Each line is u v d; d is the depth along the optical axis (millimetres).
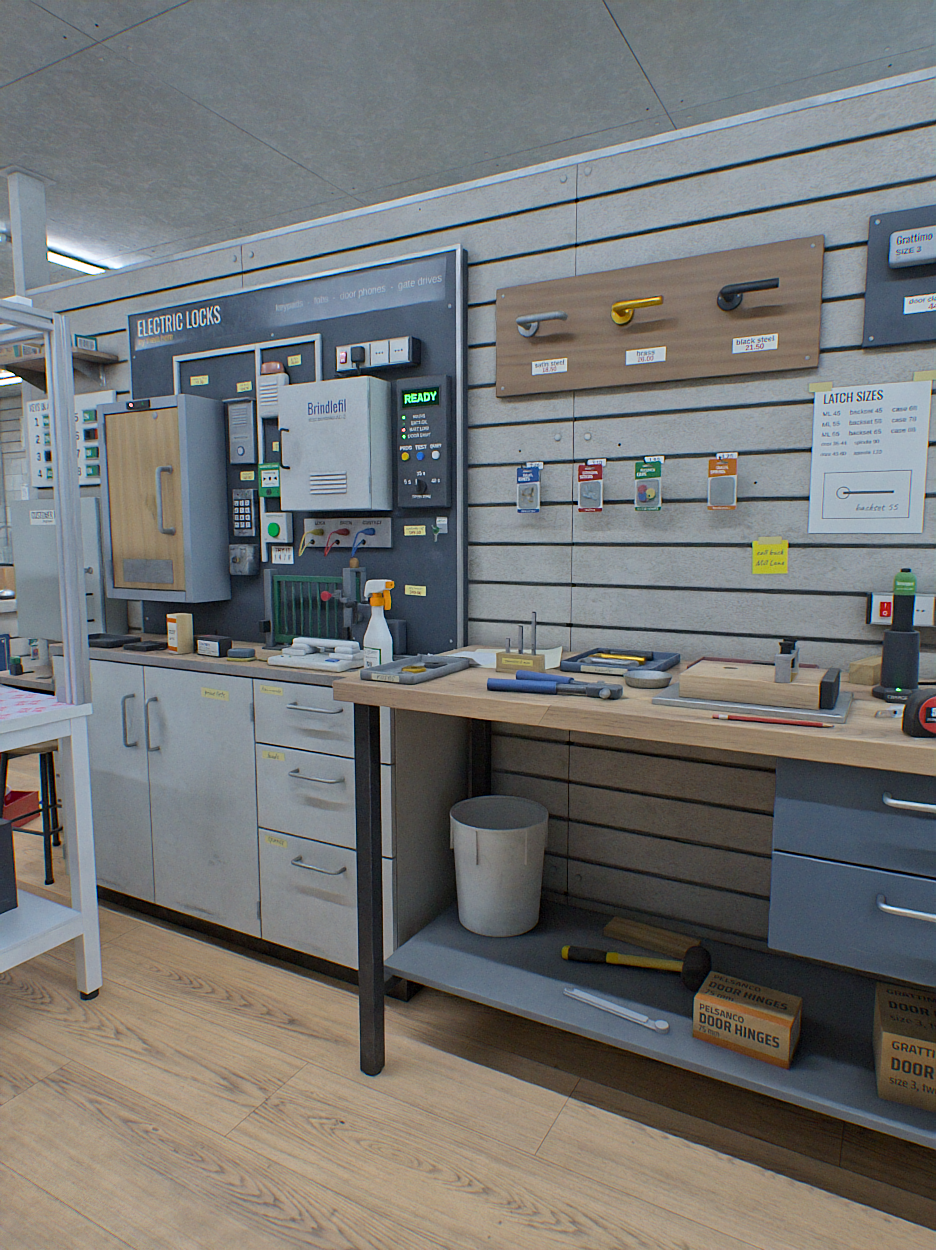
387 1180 1409
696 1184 1400
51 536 2746
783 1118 1557
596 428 1871
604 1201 1364
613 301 1799
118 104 2374
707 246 1710
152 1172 1428
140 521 2395
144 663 2176
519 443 1970
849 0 1915
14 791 3235
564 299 1854
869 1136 1511
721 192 1685
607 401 1851
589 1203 1360
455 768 2074
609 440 1859
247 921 2089
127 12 1956
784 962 1740
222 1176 1418
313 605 2290
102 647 2301
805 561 1680
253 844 2049
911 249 1479
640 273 1763
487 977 1683
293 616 2243
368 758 1594
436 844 2008
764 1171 1428
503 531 2017
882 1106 1302
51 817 2902
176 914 2329
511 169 2800
